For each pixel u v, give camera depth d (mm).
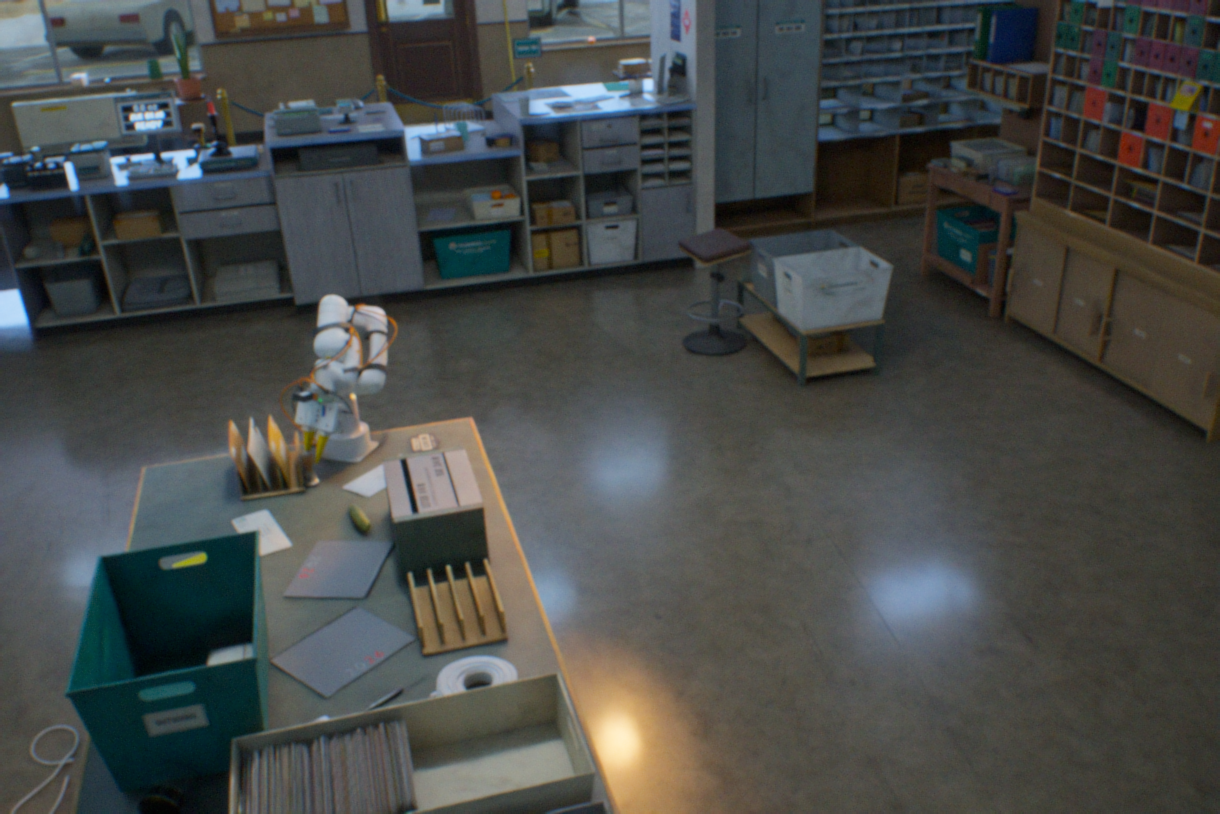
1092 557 4100
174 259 7035
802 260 5569
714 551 4227
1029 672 3541
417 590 2712
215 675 2068
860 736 3312
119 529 4555
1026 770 3163
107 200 6762
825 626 3790
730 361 5846
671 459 4899
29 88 10785
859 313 5441
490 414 5383
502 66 11694
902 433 5037
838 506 4488
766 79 7247
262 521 3048
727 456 4904
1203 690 3428
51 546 4457
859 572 4069
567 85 11958
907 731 3324
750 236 7803
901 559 4134
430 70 11530
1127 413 5129
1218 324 4677
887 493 4566
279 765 2082
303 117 6279
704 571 4110
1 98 10599
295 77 11216
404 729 2165
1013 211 5983
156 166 6444
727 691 3512
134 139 10900
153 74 10864
